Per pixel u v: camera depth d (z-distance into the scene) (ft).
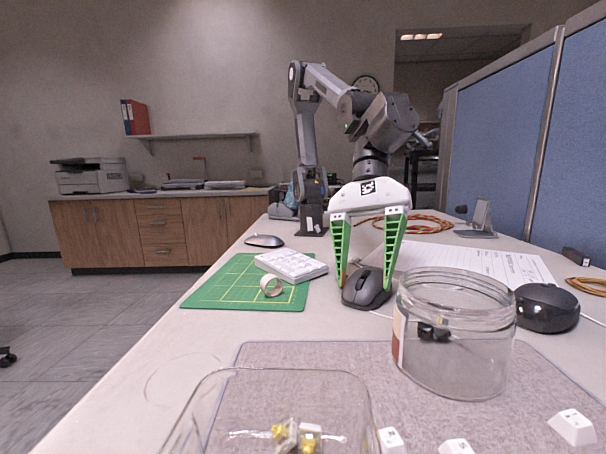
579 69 1.709
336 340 0.949
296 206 3.093
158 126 8.781
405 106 1.303
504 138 2.380
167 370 0.847
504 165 2.388
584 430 0.579
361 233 2.456
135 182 9.233
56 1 8.027
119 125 8.808
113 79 8.487
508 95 2.321
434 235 2.314
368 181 1.389
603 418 0.638
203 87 8.468
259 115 8.615
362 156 1.427
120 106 8.670
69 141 8.973
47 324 5.589
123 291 7.021
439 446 0.586
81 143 8.977
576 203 1.748
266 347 0.926
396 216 1.274
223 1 7.907
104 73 8.454
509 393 0.714
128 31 8.160
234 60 8.264
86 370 4.254
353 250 1.976
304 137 2.310
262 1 7.879
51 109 8.751
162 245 7.735
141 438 0.634
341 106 1.565
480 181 2.730
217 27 8.068
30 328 5.463
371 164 1.391
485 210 2.158
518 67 2.204
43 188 9.373
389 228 1.303
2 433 3.257
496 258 1.720
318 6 7.869
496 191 2.498
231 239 7.634
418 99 15.901
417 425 0.635
